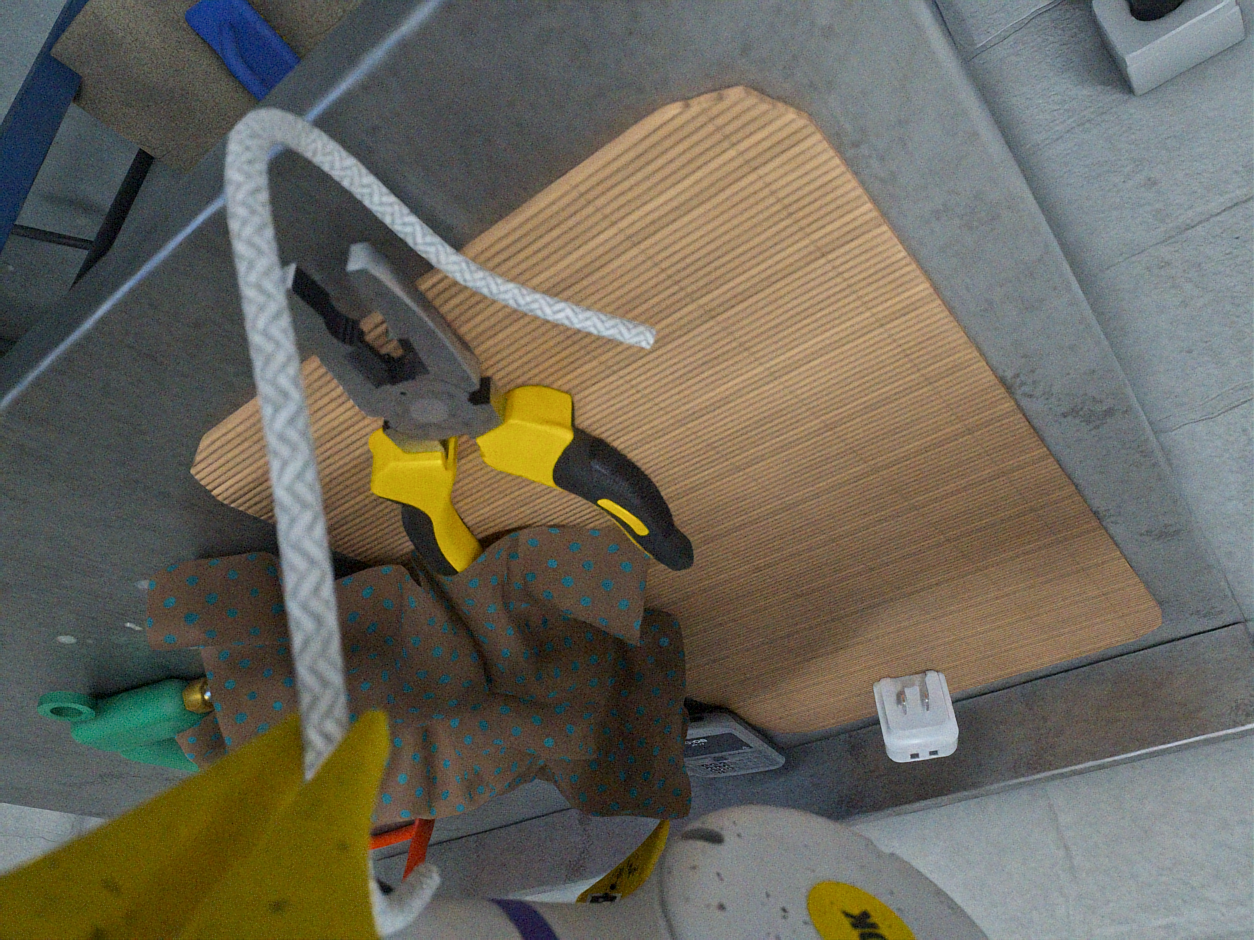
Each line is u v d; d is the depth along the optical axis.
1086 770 0.553
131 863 0.095
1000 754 0.580
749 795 0.676
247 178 0.154
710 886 0.207
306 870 0.093
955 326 0.291
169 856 0.100
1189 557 0.453
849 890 0.226
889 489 0.371
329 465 0.331
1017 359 0.313
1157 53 0.704
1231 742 0.523
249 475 0.333
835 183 0.240
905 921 0.224
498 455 0.297
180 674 0.489
